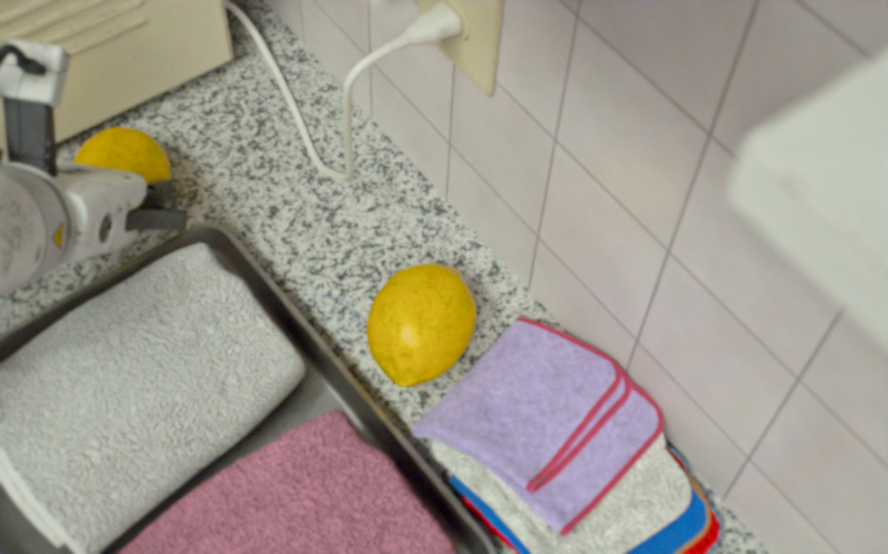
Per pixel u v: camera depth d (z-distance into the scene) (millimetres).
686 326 702
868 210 216
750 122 555
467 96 794
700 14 546
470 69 758
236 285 771
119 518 719
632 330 764
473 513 761
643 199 671
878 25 458
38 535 745
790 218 226
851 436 616
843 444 626
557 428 762
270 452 710
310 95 977
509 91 740
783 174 221
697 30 553
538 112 723
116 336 749
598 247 746
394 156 942
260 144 944
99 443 714
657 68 595
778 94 528
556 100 697
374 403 784
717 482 772
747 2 515
